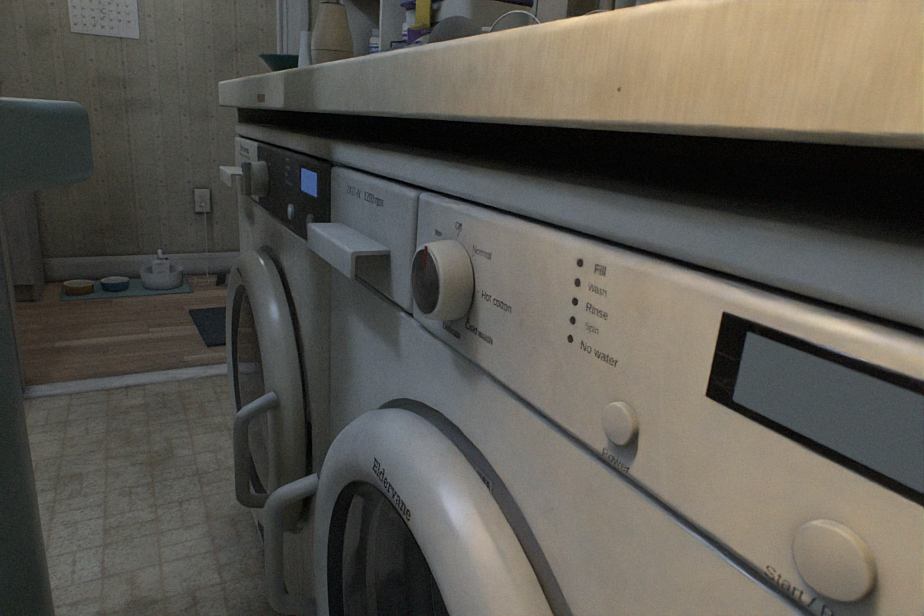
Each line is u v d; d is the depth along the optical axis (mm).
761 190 334
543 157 549
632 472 268
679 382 240
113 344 2290
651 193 276
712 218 224
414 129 1303
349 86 492
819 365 189
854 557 181
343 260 500
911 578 172
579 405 297
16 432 615
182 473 1517
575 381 298
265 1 3084
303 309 787
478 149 629
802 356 194
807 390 193
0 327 584
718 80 190
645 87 217
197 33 2989
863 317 186
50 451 1574
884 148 715
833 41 159
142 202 3092
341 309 641
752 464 214
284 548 1033
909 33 144
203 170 3178
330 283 676
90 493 1417
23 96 2752
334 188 617
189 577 1185
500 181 348
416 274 400
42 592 675
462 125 1350
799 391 196
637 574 276
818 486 194
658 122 213
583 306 288
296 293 814
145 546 1260
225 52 3068
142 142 3016
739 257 215
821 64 162
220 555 1248
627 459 270
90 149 711
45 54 2745
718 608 237
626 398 267
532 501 347
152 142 3036
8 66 2698
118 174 3009
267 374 801
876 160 723
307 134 738
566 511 319
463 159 439
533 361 329
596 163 505
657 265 249
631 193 269
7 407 597
